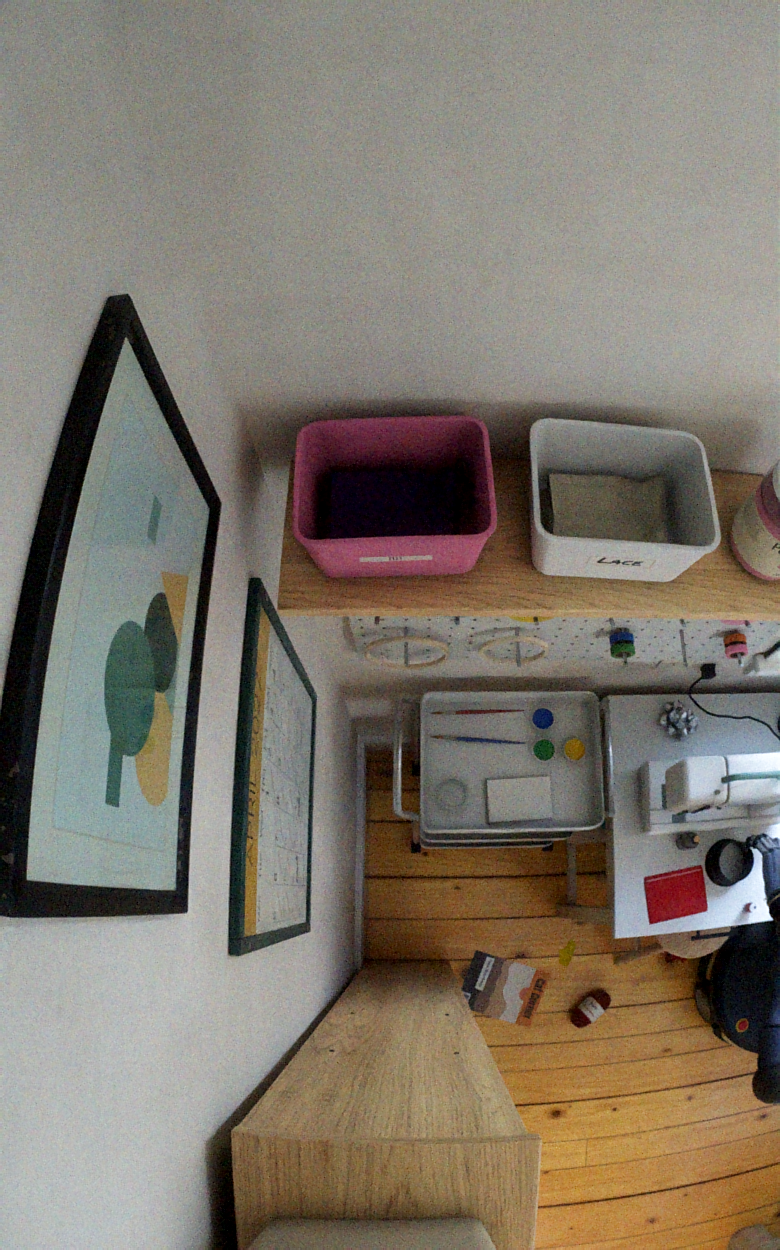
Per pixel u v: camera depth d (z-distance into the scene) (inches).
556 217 19.30
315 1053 35.34
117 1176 13.57
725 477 32.51
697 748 66.09
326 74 14.28
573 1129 79.30
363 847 90.33
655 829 60.79
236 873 27.91
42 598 12.36
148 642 18.63
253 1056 29.56
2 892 10.61
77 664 14.27
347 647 59.08
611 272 21.41
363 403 29.27
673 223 18.84
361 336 25.25
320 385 28.07
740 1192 73.36
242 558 30.78
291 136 16.38
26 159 9.85
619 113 15.02
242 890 27.80
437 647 56.24
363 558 28.56
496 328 24.67
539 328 24.52
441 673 65.60
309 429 28.65
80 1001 13.77
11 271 10.50
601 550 27.51
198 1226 18.39
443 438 29.64
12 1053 10.48
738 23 10.99
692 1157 76.37
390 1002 54.68
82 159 12.07
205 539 23.87
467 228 20.04
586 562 28.80
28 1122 10.35
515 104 15.18
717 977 76.35
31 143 9.82
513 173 17.71
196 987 22.43
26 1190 9.43
